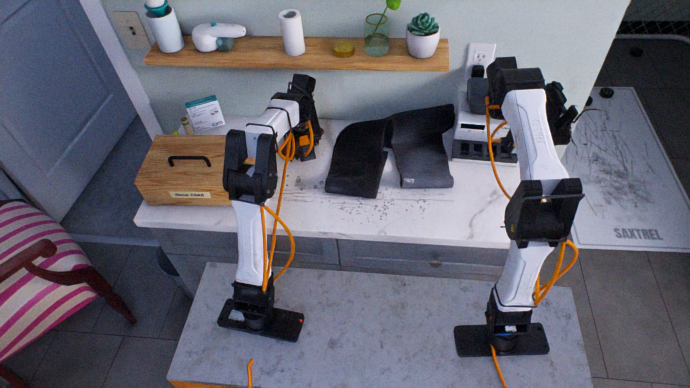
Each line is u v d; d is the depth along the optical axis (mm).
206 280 1179
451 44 1237
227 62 1208
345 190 1247
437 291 1127
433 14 1178
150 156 1255
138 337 1997
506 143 1017
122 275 2201
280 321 1087
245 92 1438
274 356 1044
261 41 1259
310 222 1221
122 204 2485
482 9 1155
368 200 1259
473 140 1327
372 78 1348
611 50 3150
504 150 1323
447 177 1253
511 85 812
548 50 1221
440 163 1318
